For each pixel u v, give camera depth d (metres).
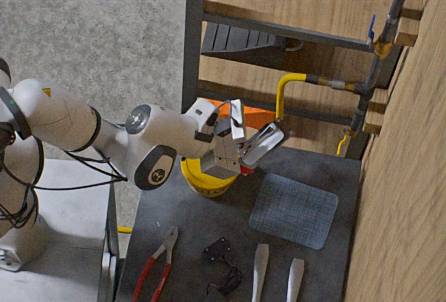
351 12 2.748
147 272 2.920
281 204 3.013
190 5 2.701
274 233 2.984
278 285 2.936
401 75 2.626
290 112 3.088
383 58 2.636
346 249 2.979
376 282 2.341
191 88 3.061
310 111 3.072
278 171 3.048
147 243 2.961
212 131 2.788
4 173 2.756
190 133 2.719
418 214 1.940
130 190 3.952
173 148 2.706
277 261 2.959
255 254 2.949
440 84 1.977
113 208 3.376
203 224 2.986
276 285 2.936
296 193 3.026
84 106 2.554
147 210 2.993
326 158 3.068
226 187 2.985
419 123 2.153
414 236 1.937
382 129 2.820
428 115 2.052
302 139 3.479
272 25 2.727
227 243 2.940
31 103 2.467
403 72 2.597
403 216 2.125
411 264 1.909
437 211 1.748
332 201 3.023
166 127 2.673
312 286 2.940
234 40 3.082
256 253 2.950
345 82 2.780
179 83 4.105
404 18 2.462
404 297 1.916
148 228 2.975
